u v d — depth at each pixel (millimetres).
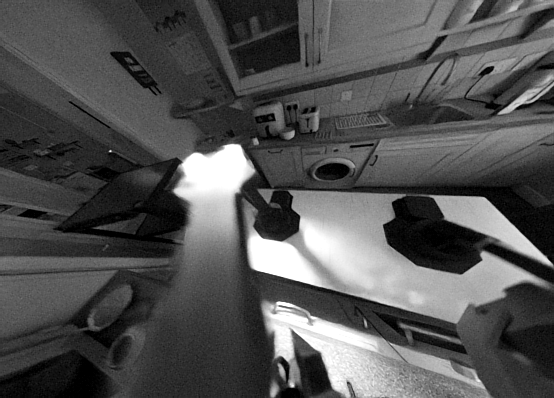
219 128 1648
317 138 1032
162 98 1285
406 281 340
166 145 1333
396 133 869
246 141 1355
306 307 563
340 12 610
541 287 103
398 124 1156
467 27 666
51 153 2795
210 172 164
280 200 567
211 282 61
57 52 762
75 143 2967
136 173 1021
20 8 664
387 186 1527
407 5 569
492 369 93
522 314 100
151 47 1029
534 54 775
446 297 307
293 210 564
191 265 71
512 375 87
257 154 1288
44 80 756
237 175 139
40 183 1429
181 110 1469
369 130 970
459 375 295
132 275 557
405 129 872
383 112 1114
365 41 678
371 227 453
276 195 593
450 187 1365
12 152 2435
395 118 1119
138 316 406
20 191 1341
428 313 296
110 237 974
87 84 864
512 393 84
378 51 700
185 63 1087
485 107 849
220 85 1051
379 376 273
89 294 517
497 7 626
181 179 2759
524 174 1020
